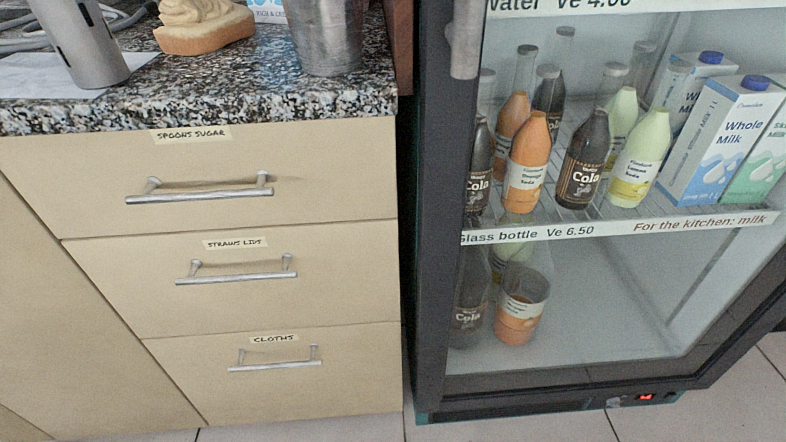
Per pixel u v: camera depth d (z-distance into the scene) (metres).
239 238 0.538
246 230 0.531
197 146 0.444
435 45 0.357
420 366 0.731
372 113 0.396
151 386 0.777
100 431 0.888
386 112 0.396
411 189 0.635
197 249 0.546
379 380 0.827
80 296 0.591
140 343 0.684
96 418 0.846
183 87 0.392
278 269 0.584
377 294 0.639
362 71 0.413
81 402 0.797
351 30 0.379
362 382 0.827
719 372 0.843
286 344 0.714
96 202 0.483
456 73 0.316
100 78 0.385
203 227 0.521
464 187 0.471
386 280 0.618
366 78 0.399
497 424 1.005
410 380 1.097
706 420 1.003
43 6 0.340
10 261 0.535
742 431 0.982
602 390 0.860
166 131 0.428
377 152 0.466
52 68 0.437
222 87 0.390
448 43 0.356
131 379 0.754
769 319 0.714
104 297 0.603
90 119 0.378
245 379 0.785
